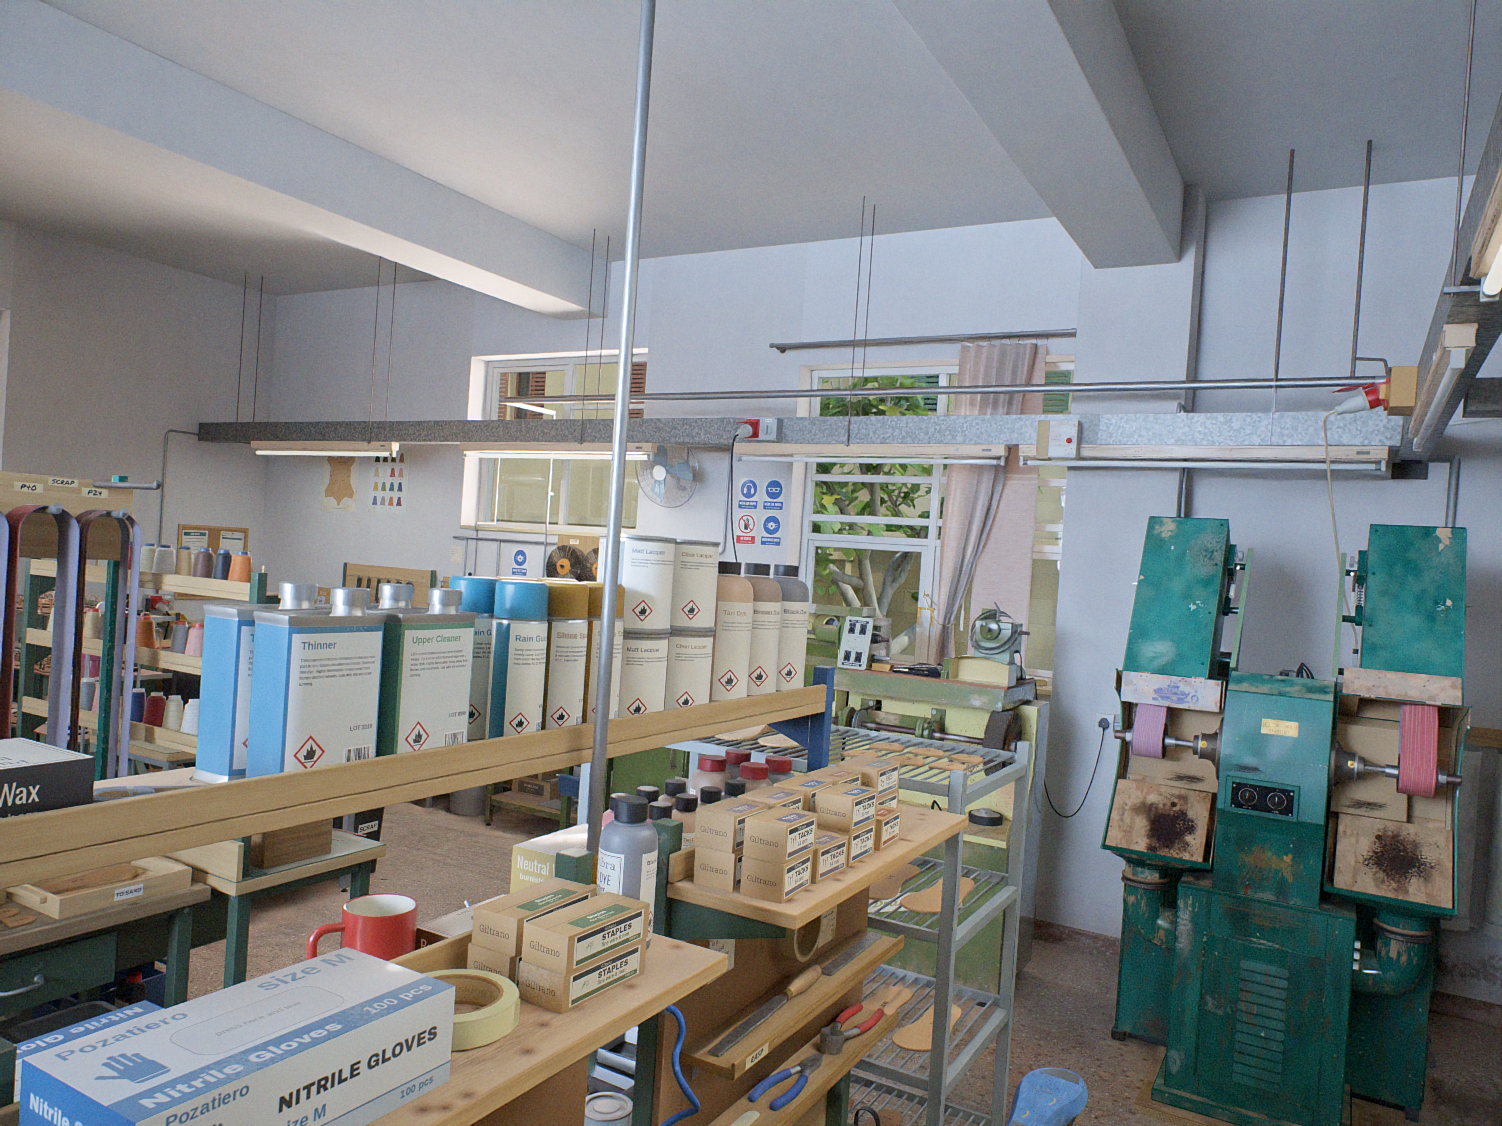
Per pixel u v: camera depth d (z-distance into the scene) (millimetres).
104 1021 917
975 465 5724
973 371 5705
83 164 5863
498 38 4071
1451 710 3632
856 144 4864
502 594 1208
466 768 1099
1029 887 4777
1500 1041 4470
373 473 8238
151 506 8063
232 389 8579
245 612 975
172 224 6935
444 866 5890
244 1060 651
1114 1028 4233
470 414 7782
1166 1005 4134
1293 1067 3508
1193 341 5203
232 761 976
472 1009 903
